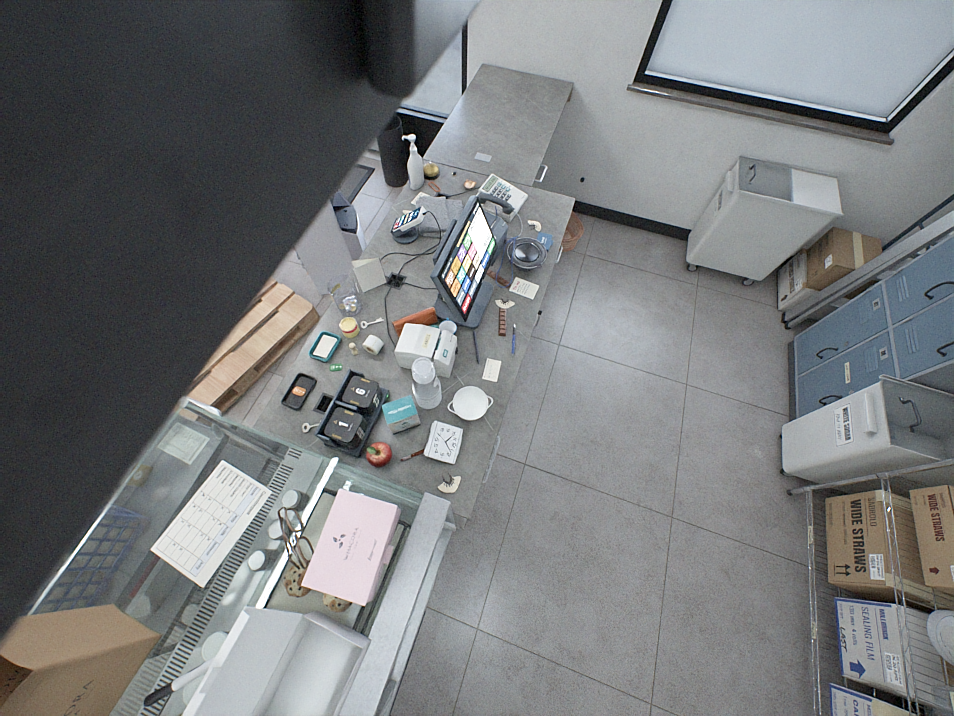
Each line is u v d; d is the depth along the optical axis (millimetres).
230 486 874
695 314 2652
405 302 1577
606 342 2545
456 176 1921
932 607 1544
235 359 2305
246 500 861
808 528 1917
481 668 1764
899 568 1468
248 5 100
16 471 87
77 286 85
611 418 2310
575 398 2365
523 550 1985
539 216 1803
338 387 1405
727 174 2341
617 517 2061
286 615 675
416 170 1784
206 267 119
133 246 94
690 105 2214
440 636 1817
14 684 640
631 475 2160
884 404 1621
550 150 2730
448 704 1706
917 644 1451
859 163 2169
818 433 1915
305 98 133
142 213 93
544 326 2596
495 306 1572
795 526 2049
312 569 734
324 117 148
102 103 77
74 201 79
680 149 2430
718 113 2200
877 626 1553
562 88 2276
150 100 85
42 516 97
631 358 2493
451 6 167
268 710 699
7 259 72
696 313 2656
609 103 2349
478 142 2043
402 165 3042
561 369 2453
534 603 1881
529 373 2438
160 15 81
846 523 1799
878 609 1568
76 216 80
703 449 2231
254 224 132
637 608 1876
